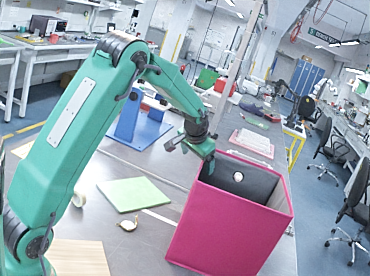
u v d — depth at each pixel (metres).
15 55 2.674
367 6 4.731
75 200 0.941
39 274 0.463
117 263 0.785
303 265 2.448
